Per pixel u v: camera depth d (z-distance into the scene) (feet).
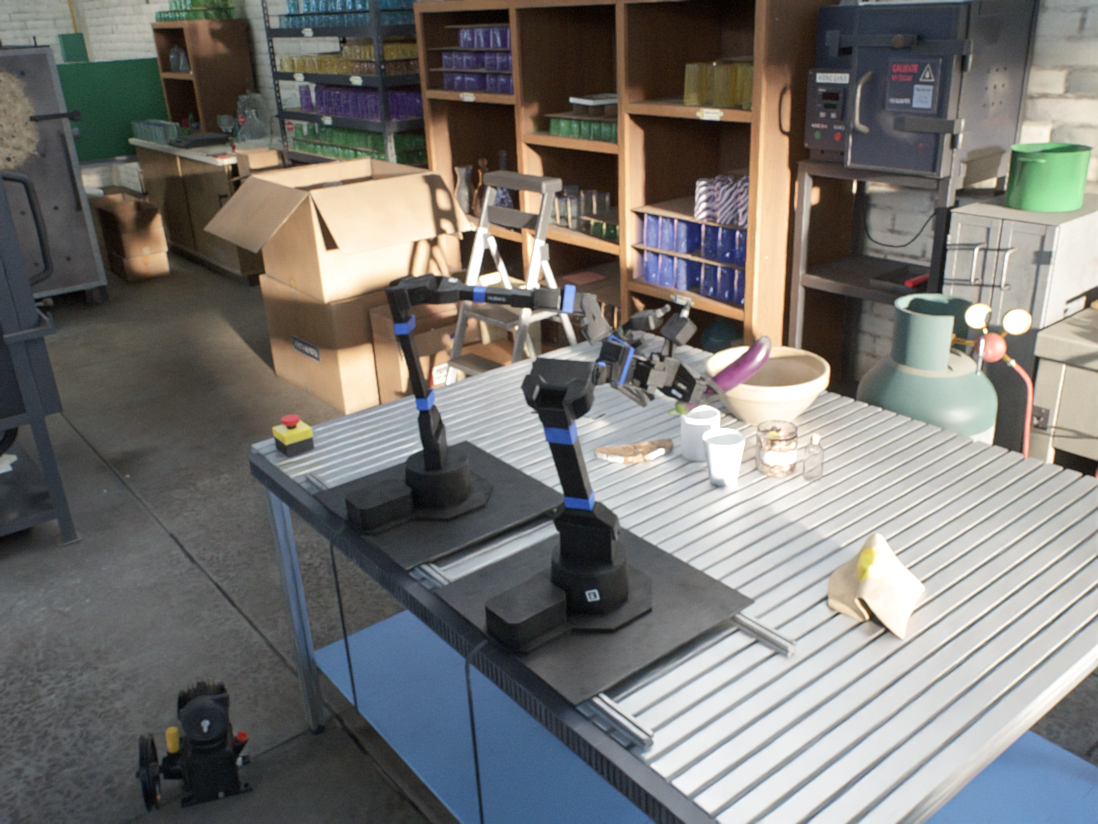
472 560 5.727
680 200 13.032
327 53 19.402
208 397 16.135
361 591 10.521
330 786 7.890
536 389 4.301
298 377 16.215
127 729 8.641
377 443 7.340
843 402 7.647
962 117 9.385
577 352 9.027
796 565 5.514
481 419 7.672
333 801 7.738
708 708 4.445
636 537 5.717
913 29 9.290
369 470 6.915
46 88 19.825
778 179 11.022
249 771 8.089
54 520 12.367
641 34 12.023
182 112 26.219
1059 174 8.988
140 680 9.277
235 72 24.383
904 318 8.396
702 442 6.733
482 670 4.981
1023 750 6.875
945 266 10.015
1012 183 9.318
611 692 4.579
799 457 6.785
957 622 4.954
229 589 10.681
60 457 14.168
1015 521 5.904
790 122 10.875
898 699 4.441
